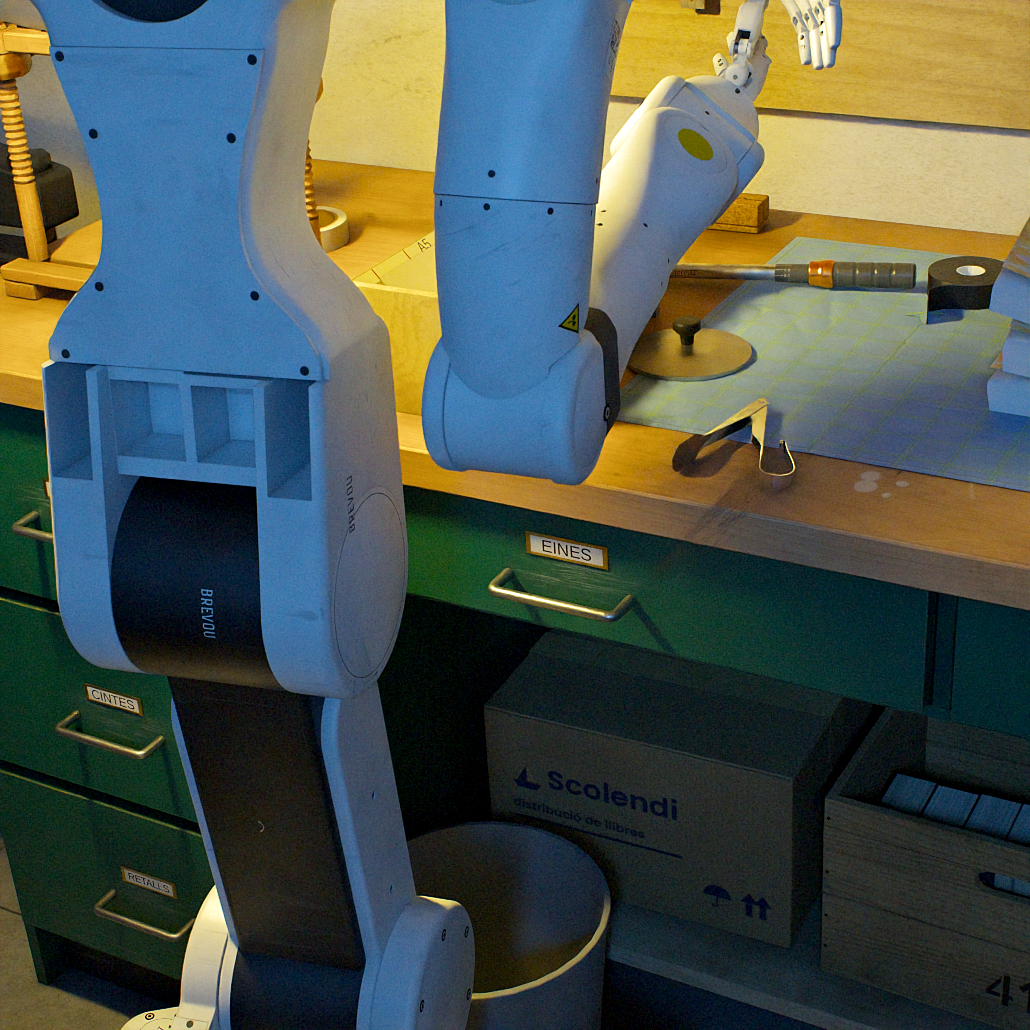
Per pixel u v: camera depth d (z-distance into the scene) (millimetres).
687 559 1501
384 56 2277
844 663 1470
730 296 1851
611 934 2097
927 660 1437
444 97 1004
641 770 2036
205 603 1170
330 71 2327
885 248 1950
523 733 2094
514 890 2072
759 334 1757
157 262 1122
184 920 2076
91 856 2111
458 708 2131
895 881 1912
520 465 1047
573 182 988
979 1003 1927
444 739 2114
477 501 1584
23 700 2041
